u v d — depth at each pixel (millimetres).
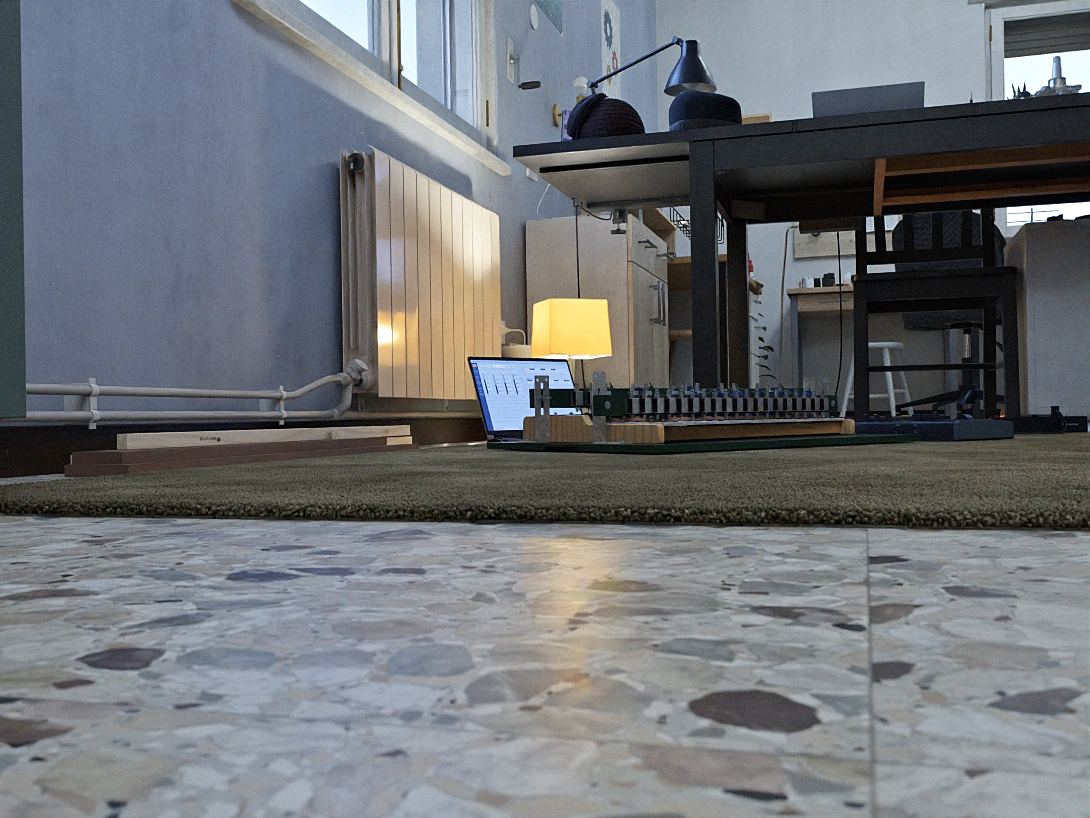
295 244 2353
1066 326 2737
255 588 485
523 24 3989
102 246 1754
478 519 773
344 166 2514
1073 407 2732
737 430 1890
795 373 5900
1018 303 2907
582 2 4853
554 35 4395
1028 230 2763
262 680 313
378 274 2468
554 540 653
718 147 2573
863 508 695
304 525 771
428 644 359
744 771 227
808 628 375
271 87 2268
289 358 2320
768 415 2024
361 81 2652
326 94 2502
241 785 223
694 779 222
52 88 1651
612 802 210
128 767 236
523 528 726
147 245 1865
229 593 472
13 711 284
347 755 242
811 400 2126
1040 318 2755
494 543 643
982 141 2401
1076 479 938
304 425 2354
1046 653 331
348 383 2397
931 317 4611
